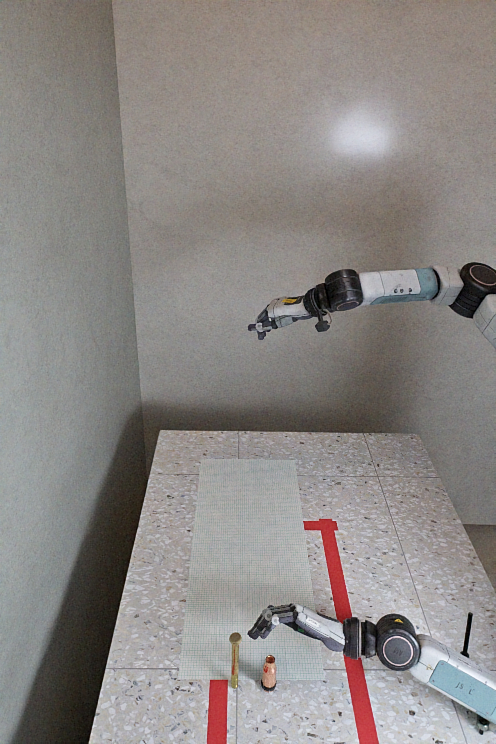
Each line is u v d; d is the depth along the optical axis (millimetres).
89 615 1537
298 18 1646
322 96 1739
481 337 2107
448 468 2384
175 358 2153
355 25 1653
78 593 1427
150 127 1781
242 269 1991
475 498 2457
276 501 1456
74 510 1377
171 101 1747
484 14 1639
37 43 1072
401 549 1320
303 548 1315
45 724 1203
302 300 1262
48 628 1208
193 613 1151
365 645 947
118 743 928
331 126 1778
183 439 1691
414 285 1235
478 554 2367
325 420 2277
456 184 1857
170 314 2070
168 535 1343
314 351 2137
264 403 2242
